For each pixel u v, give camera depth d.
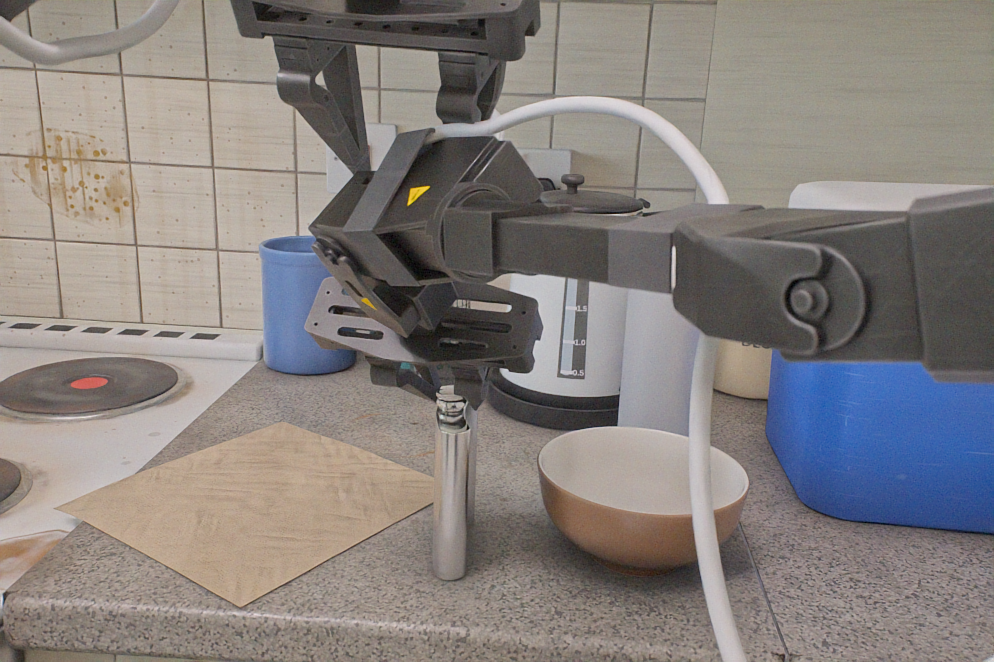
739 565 0.673
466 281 0.410
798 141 1.060
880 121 1.047
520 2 0.413
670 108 1.063
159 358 1.133
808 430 0.753
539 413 0.905
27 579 0.629
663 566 0.620
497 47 0.423
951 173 1.055
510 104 1.079
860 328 0.225
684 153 0.363
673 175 1.083
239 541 0.677
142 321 1.199
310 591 0.620
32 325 1.172
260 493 0.750
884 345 0.221
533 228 0.352
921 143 1.049
